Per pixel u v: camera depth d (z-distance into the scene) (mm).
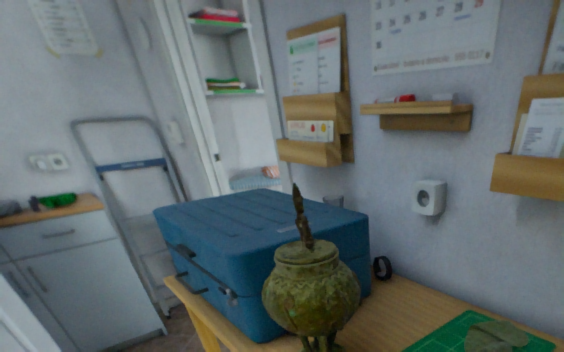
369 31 741
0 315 854
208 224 767
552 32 512
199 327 1154
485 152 672
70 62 1684
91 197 1813
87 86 1757
